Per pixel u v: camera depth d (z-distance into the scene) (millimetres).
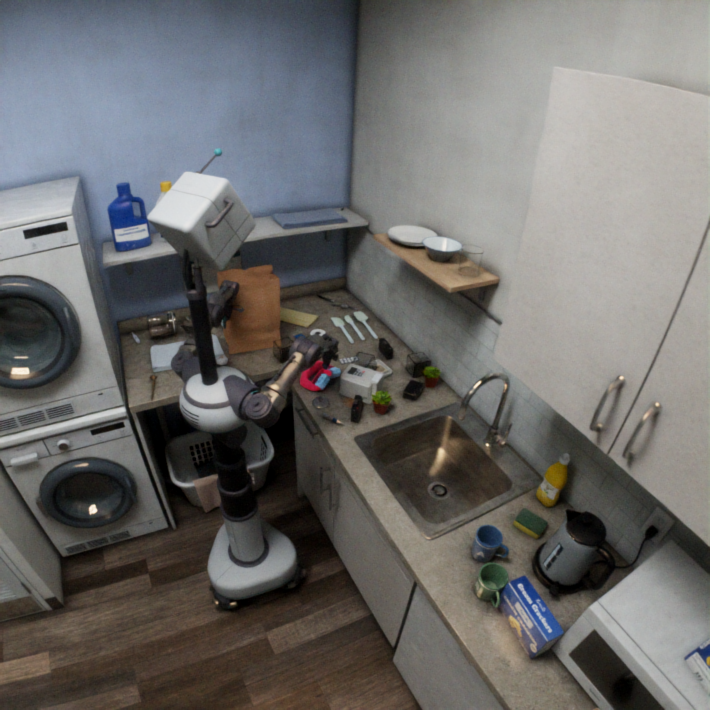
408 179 1911
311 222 2153
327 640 1893
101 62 1545
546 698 954
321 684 1724
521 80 1241
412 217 1957
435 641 1339
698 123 587
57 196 1461
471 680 1173
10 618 1744
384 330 2352
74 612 1855
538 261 986
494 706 1081
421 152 1781
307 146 2167
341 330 2332
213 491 2340
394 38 1718
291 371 1414
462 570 1273
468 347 1815
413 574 1279
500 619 1143
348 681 1741
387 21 1723
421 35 1569
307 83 1990
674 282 706
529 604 1058
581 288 897
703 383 692
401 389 1965
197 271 1168
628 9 871
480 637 1101
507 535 1376
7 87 1413
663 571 967
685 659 773
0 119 1463
